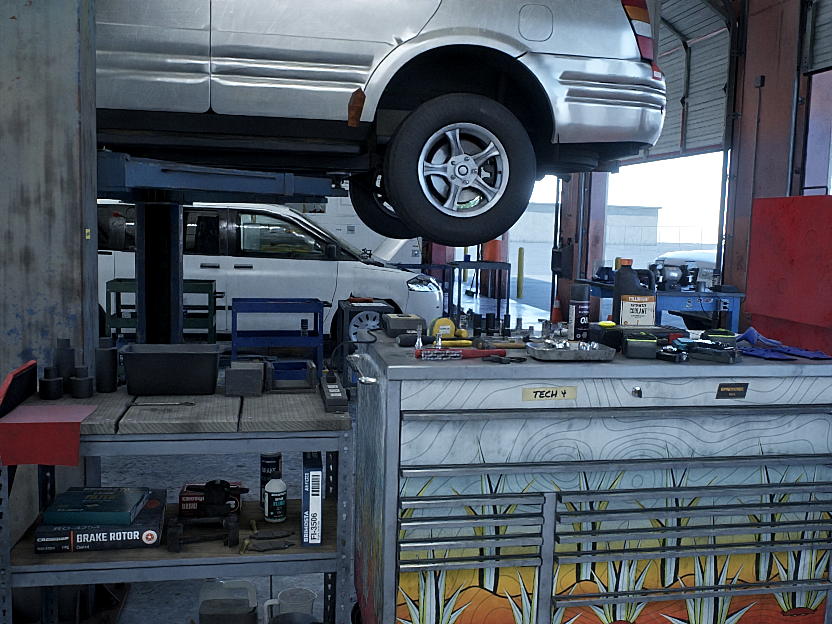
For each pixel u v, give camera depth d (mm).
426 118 3704
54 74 2704
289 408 2308
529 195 3851
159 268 6103
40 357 2795
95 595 3043
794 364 2359
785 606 2458
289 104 3586
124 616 2991
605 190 11967
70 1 2689
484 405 2207
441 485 2209
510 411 2214
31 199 2734
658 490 2328
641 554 2317
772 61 7636
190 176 3317
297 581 3331
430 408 2180
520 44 3736
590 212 11961
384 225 5410
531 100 4046
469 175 3828
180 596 3165
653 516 2310
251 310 6766
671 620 2389
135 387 2404
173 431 2126
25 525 2847
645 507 2332
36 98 2702
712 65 8630
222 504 2395
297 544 2302
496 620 2284
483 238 3824
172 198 5669
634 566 2346
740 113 8148
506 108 3791
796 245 3317
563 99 3804
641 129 3962
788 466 2405
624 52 3852
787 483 2423
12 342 2773
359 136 3700
